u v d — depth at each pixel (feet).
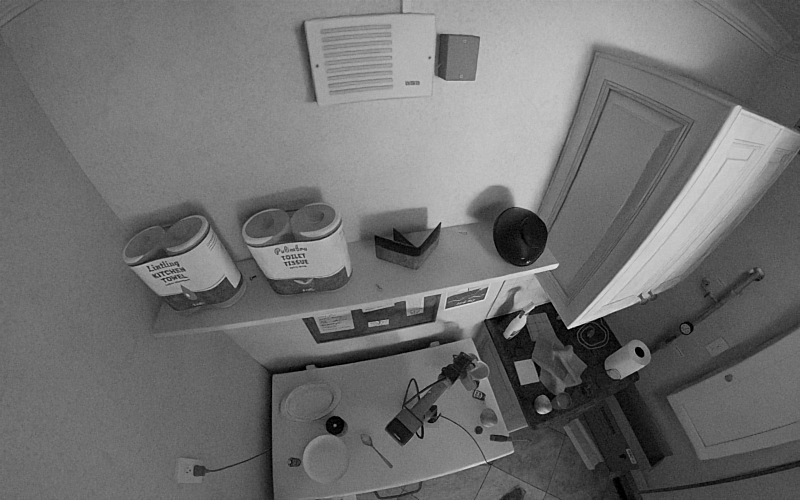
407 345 4.649
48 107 0.976
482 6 1.251
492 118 1.848
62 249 1.166
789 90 1.330
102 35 0.870
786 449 1.464
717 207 1.433
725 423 2.250
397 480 2.994
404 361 4.199
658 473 3.627
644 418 4.080
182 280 1.686
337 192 2.093
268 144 1.677
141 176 1.555
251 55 1.245
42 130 0.985
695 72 1.611
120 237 1.728
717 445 2.289
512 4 1.247
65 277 1.170
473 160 2.108
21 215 0.880
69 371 1.066
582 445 4.911
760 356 1.883
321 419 3.579
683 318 3.458
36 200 0.981
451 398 3.751
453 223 2.613
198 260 1.620
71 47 0.830
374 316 3.586
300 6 1.118
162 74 1.155
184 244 1.506
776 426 1.526
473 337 5.075
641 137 1.365
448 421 3.518
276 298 2.091
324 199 2.116
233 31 1.122
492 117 1.841
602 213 1.861
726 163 1.045
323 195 2.086
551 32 1.388
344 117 1.663
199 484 1.891
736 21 1.145
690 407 2.886
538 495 4.431
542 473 4.747
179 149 1.517
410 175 2.111
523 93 1.721
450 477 4.927
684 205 1.284
